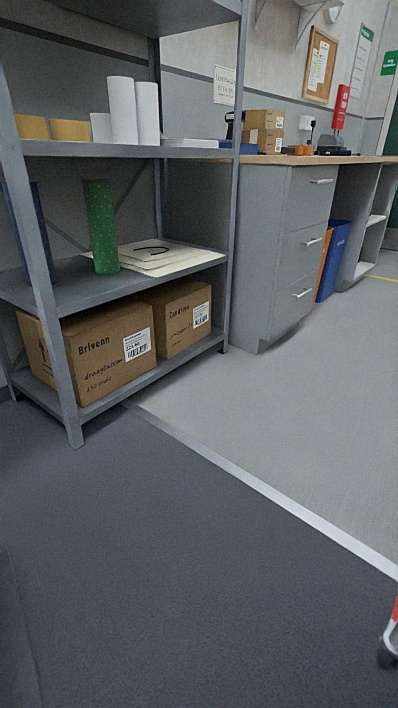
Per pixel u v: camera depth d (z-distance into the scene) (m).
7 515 0.983
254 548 0.914
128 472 1.118
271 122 1.916
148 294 1.464
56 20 1.152
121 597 0.810
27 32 1.102
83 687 0.680
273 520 0.984
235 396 1.479
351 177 2.299
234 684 0.687
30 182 0.978
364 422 1.355
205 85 1.720
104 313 1.235
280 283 1.587
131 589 0.825
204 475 1.114
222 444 1.233
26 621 0.770
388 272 3.118
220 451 1.204
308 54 2.306
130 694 0.673
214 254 1.506
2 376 1.383
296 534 0.950
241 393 1.498
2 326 1.320
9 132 0.749
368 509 1.024
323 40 2.385
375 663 0.722
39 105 1.186
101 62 1.300
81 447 1.208
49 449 1.197
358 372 1.667
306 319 2.193
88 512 0.994
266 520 0.984
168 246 1.557
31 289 1.086
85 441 1.233
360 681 0.698
